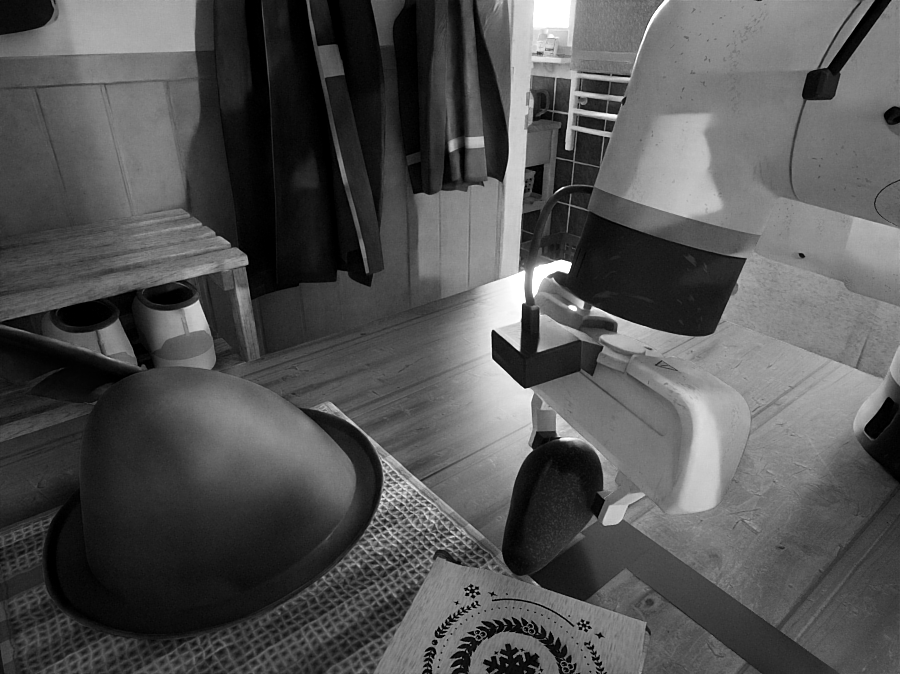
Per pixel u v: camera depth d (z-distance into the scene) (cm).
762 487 50.1
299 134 110.5
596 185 37.7
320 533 43.3
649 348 42.9
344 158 106.3
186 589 38.6
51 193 96.7
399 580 41.4
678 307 35.2
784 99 28.4
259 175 114.7
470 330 74.8
